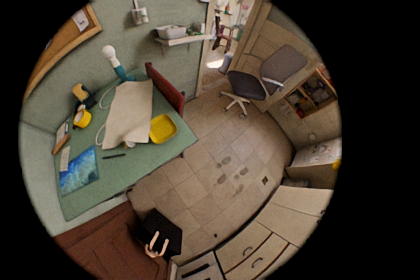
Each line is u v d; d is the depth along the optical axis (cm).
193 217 81.2
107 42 28.3
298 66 35.4
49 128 33.2
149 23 31.0
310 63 29.8
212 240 69.6
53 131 37.0
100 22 18.2
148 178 97.1
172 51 55.1
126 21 24.5
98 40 24.6
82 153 31.7
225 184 91.8
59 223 17.2
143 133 31.9
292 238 22.1
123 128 35.2
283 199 56.7
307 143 74.2
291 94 67.2
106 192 26.7
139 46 40.5
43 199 16.1
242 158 100.5
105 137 33.9
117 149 32.4
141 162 30.6
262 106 114.1
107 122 36.0
